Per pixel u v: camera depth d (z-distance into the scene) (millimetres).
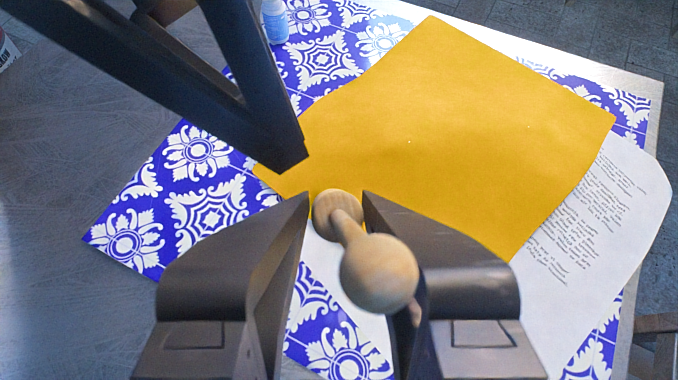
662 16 1280
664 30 1249
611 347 243
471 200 269
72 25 64
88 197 297
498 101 311
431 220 103
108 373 240
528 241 270
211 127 82
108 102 341
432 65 351
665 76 1158
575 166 274
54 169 309
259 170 300
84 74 356
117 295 262
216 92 80
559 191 269
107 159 313
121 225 282
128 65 70
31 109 338
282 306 108
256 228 99
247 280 72
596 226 276
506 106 305
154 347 67
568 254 269
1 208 293
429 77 339
